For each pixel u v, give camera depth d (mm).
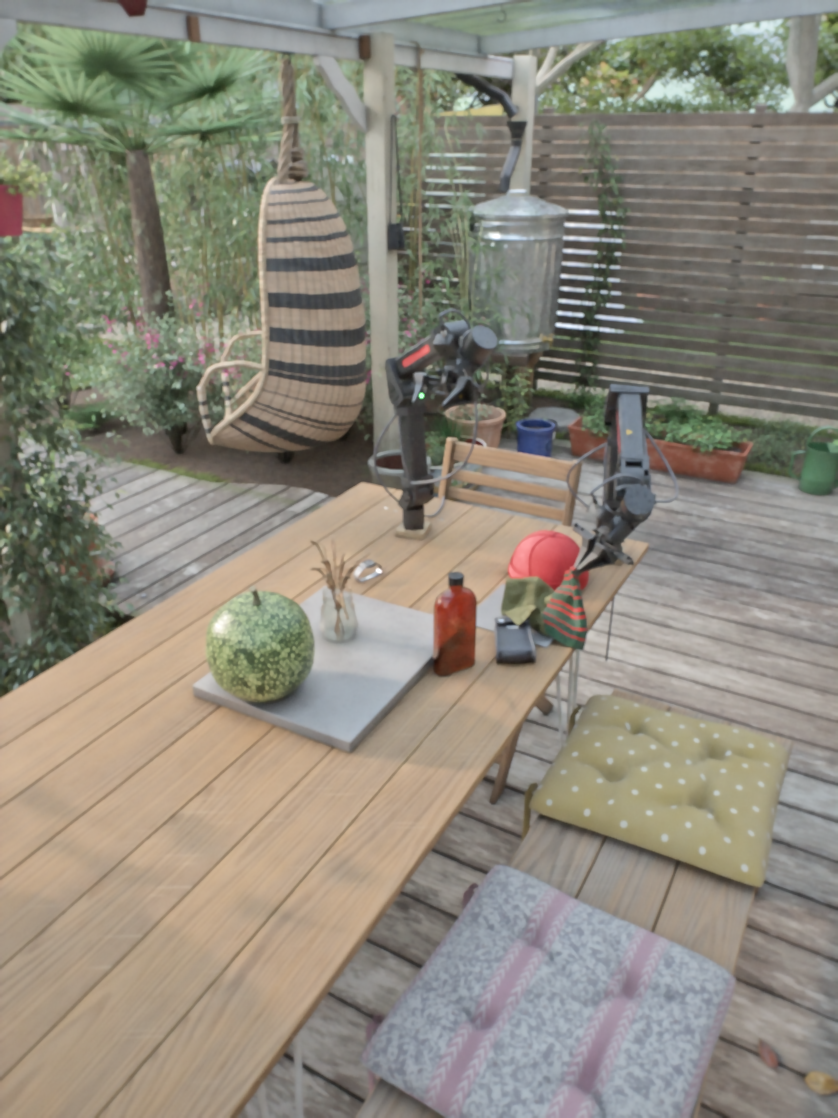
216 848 1288
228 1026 1032
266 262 3553
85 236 5093
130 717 1576
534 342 5241
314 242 3577
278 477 4706
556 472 2451
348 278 3724
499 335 5214
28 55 4111
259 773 1439
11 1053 1003
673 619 3331
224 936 1147
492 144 5641
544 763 2576
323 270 3619
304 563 2136
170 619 1893
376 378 4531
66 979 1090
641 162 5240
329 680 1638
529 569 1991
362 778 1426
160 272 4912
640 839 1657
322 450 5102
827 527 4103
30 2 2470
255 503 4095
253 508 4041
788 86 29072
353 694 1597
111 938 1145
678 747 1844
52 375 2523
